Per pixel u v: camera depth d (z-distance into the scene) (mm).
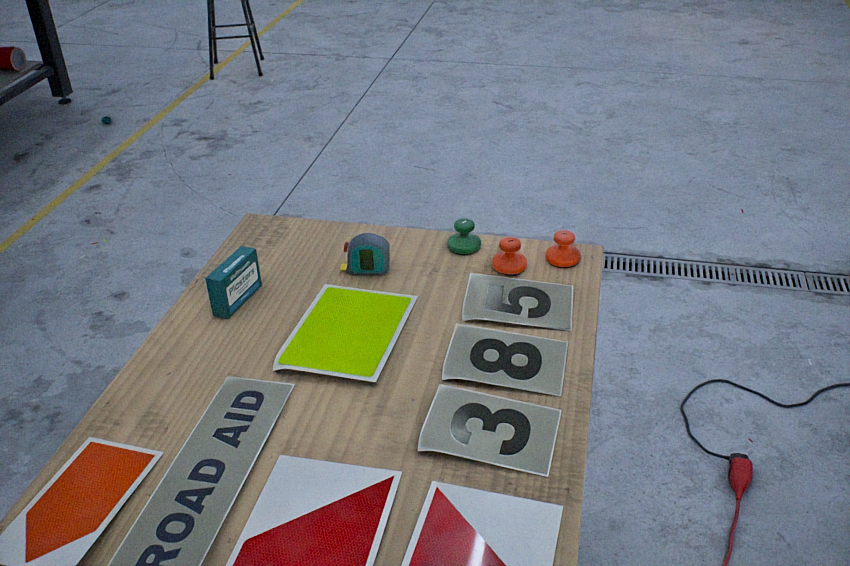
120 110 4331
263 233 1567
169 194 3530
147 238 3228
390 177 3605
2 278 3018
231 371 1234
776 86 4375
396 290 1398
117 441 1117
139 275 3010
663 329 2664
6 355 2640
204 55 5028
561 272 1431
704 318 2707
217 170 3709
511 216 3295
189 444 1102
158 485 1040
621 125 4001
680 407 2356
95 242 3214
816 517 2024
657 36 5105
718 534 1991
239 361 1253
